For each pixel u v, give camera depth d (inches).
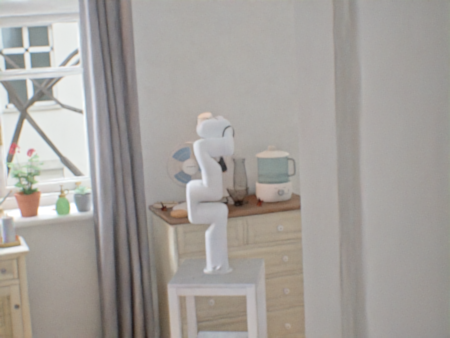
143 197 179.46
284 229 179.84
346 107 46.38
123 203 177.61
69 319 187.65
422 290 41.49
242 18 187.80
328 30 46.68
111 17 171.79
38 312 185.34
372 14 42.94
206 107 188.08
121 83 175.19
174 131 186.61
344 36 45.78
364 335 47.43
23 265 168.26
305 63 49.50
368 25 43.38
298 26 49.80
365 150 44.94
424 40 39.22
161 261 182.92
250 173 193.36
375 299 45.59
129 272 180.28
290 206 178.43
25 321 169.90
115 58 173.31
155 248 186.77
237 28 187.76
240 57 188.88
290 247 180.49
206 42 186.06
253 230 177.54
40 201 192.09
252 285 152.79
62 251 185.11
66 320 187.48
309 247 51.50
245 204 182.15
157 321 191.42
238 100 190.11
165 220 173.47
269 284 180.31
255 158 193.23
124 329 182.00
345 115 46.52
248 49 189.19
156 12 181.83
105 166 175.03
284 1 190.22
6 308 168.83
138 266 179.46
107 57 173.44
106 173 175.32
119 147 176.22
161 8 182.04
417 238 41.41
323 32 47.20
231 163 191.26
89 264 187.33
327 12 46.57
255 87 190.91
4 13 183.92
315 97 48.83
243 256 177.62
